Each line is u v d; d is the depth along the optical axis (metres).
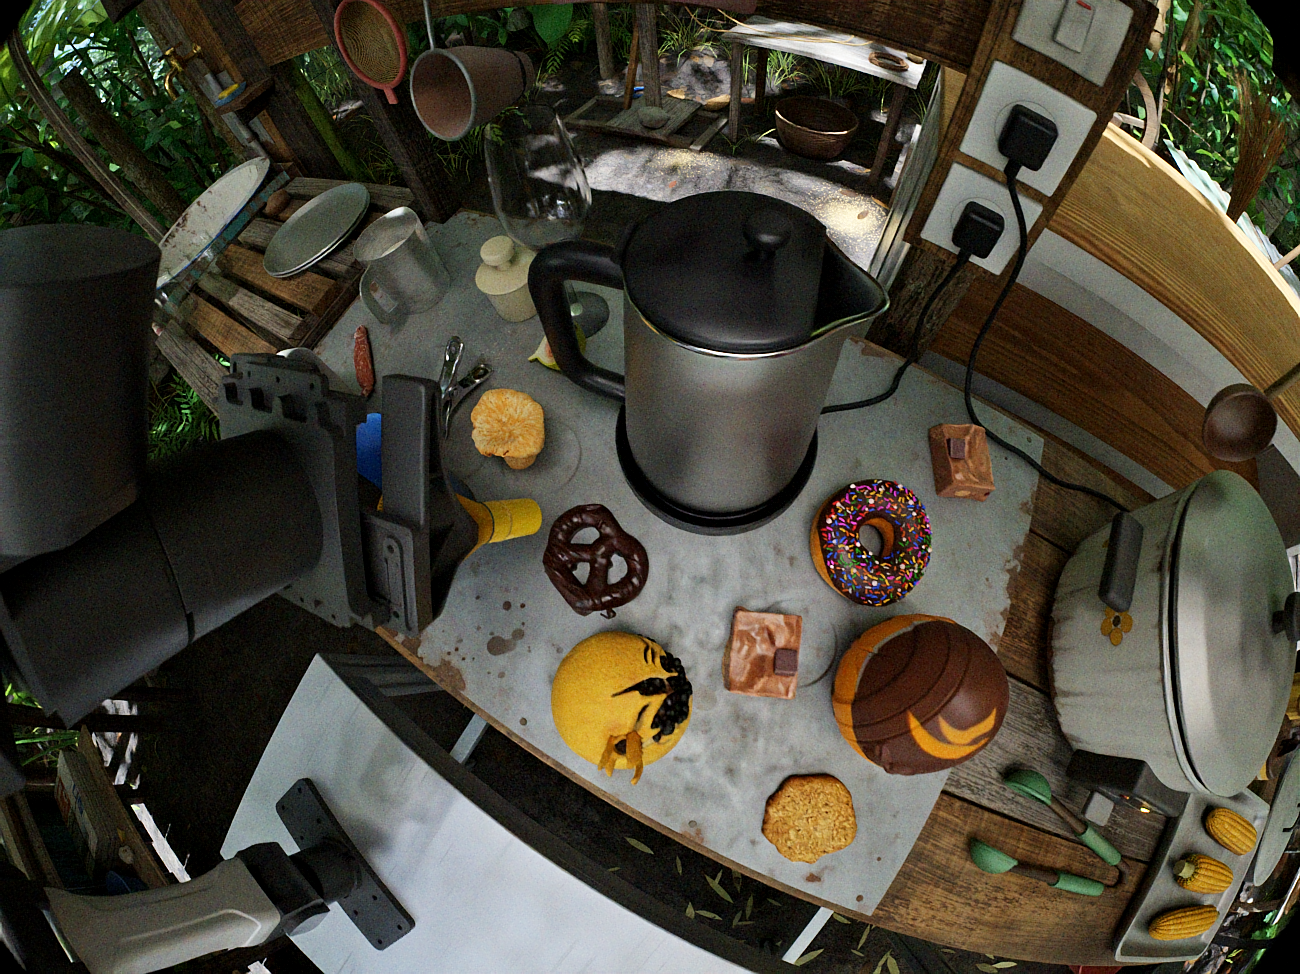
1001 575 0.345
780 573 0.370
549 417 0.440
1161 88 0.767
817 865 0.286
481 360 0.474
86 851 0.497
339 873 0.305
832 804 0.292
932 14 0.190
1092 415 0.608
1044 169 0.218
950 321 0.694
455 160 1.895
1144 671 0.186
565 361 0.344
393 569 0.157
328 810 0.359
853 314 0.223
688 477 0.315
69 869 0.420
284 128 0.667
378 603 0.158
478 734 0.949
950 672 0.205
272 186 0.699
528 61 0.295
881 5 0.205
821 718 0.327
